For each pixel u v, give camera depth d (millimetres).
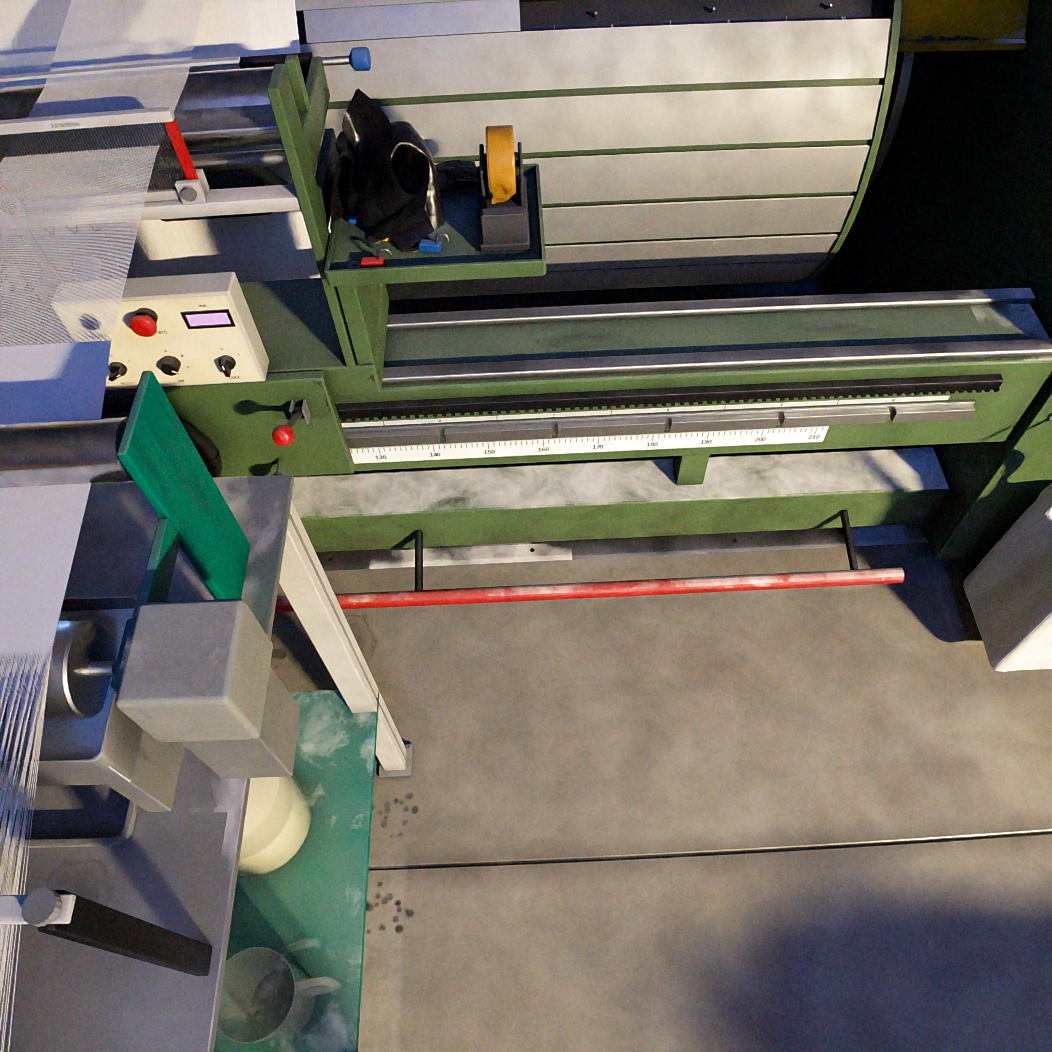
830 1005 1479
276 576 919
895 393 1434
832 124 1451
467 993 1512
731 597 1957
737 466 1834
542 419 1458
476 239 1158
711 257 1719
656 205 1566
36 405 778
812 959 1523
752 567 2001
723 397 1406
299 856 1333
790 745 1753
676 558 2022
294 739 803
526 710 1818
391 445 1478
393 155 1102
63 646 638
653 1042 1458
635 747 1763
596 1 1380
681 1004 1490
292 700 804
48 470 698
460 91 1405
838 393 1406
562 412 1448
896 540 2026
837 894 1585
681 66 1391
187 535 767
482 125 1441
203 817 772
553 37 1367
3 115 1088
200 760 803
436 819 1692
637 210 1576
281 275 1684
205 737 668
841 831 1651
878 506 1831
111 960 705
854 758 1733
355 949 1254
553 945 1553
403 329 1461
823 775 1715
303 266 1659
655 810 1688
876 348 1384
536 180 1209
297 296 1404
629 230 1623
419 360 1420
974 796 1678
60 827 766
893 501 1817
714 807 1687
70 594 914
